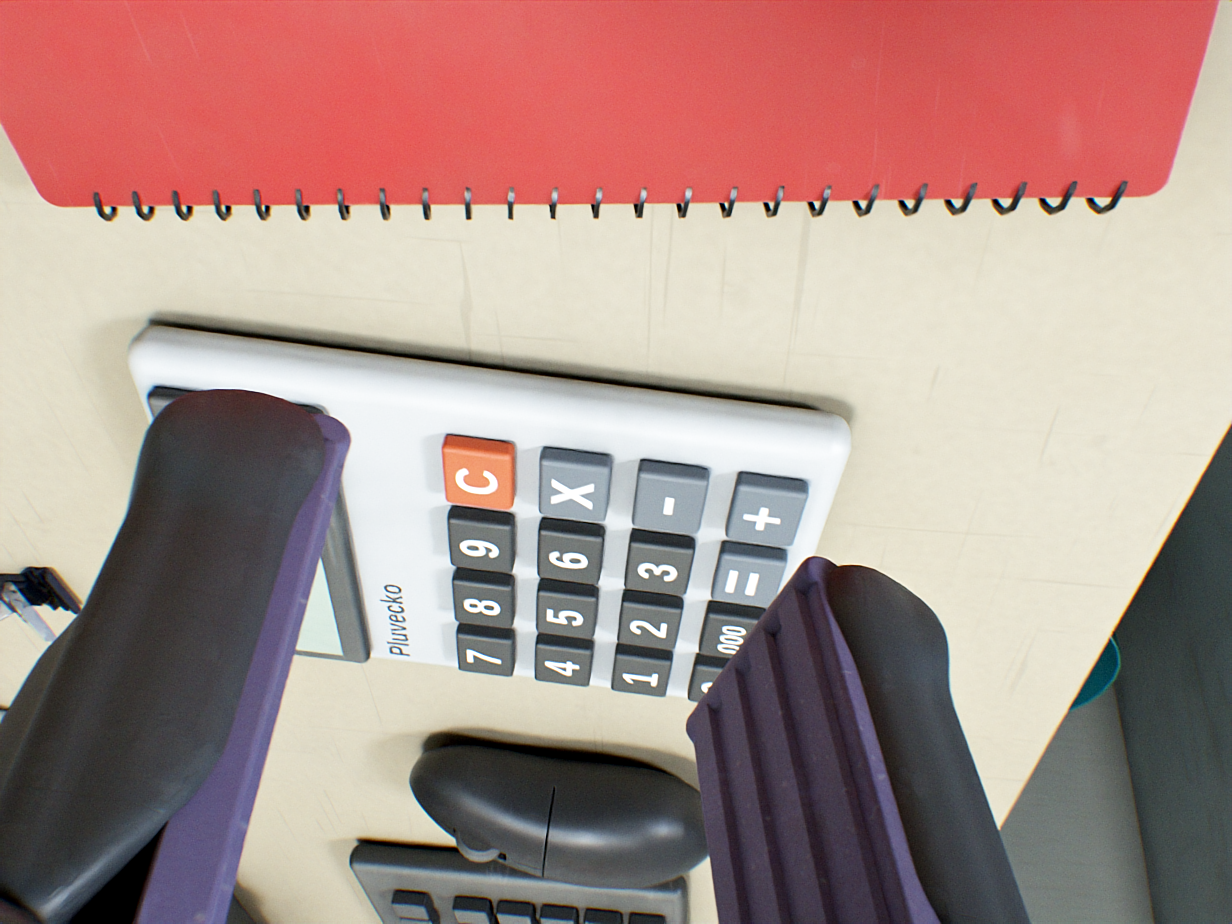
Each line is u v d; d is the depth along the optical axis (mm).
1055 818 1303
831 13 179
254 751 63
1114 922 1226
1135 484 271
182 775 59
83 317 267
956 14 177
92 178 220
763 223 225
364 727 416
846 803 81
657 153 202
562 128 200
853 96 189
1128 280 226
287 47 194
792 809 87
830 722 86
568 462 256
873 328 243
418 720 407
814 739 87
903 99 189
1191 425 254
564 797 388
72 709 61
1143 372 244
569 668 325
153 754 59
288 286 253
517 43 189
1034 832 1293
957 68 184
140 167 217
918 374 251
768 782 93
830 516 293
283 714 415
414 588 311
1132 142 190
